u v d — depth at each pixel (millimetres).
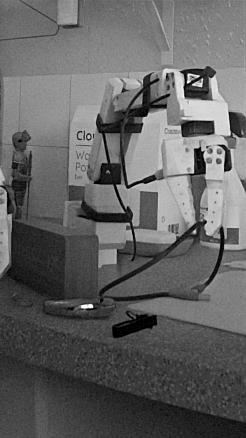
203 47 1280
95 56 1416
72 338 573
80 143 1210
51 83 1465
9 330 614
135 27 1370
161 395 518
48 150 1448
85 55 1431
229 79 1235
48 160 1445
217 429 916
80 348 567
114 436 732
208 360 514
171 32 1316
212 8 1280
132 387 533
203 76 748
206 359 516
